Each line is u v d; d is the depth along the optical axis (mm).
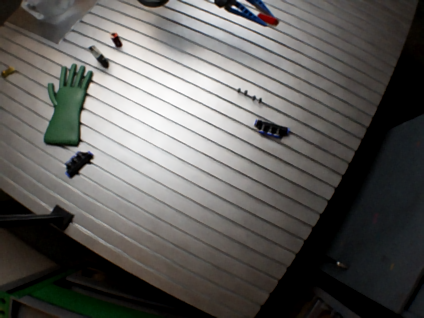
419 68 1825
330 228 1067
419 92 1787
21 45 911
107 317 897
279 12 934
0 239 1420
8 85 880
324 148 842
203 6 936
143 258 779
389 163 908
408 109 1761
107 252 781
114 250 782
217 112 874
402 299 494
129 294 1181
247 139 846
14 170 824
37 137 844
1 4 1932
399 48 916
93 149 839
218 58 896
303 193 816
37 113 860
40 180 819
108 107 864
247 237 792
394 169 854
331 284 1429
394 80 1801
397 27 934
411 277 513
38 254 1536
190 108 863
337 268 834
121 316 936
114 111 861
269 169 829
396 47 920
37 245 1581
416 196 666
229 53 900
